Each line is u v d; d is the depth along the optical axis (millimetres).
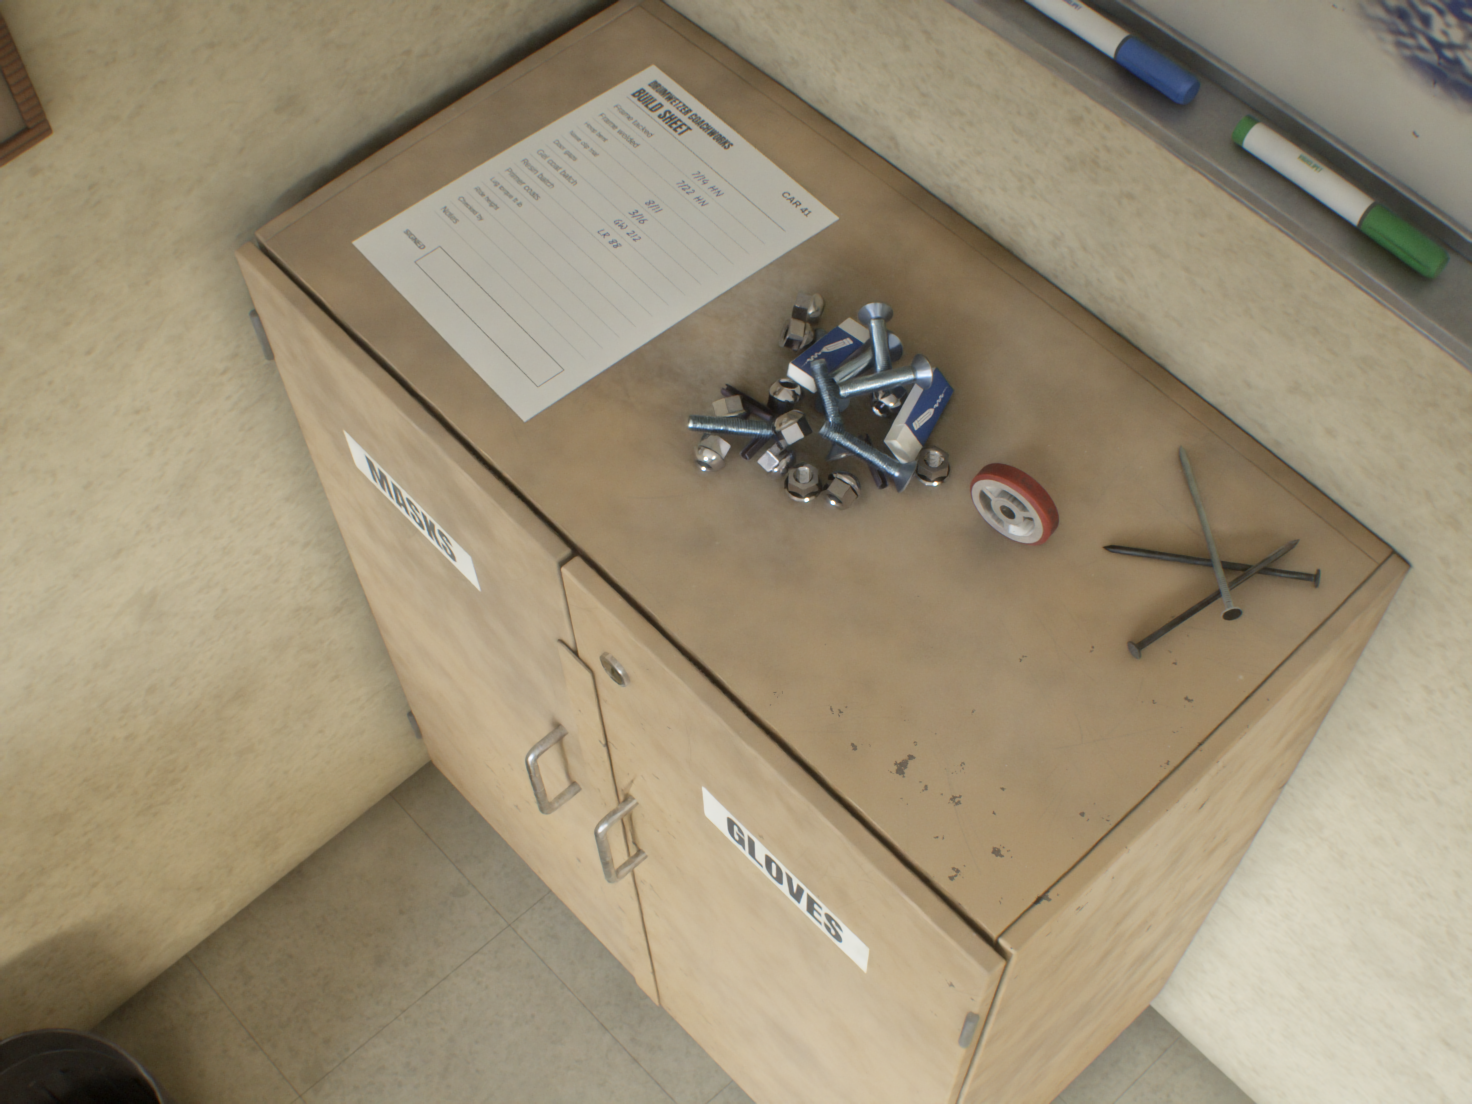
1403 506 1108
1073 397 1207
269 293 1294
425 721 1931
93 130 1168
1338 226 920
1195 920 1642
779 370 1224
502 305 1258
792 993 1410
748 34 1353
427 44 1344
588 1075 1948
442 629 1558
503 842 2089
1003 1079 1397
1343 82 904
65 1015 1922
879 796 1066
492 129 1347
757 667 1112
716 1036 1789
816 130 1336
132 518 1469
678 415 1208
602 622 1157
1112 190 1140
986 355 1226
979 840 1050
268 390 1488
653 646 1124
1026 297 1251
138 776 1725
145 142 1210
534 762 1425
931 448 1166
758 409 1199
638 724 1249
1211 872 1462
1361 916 1474
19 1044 1664
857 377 1158
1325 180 916
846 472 1153
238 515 1571
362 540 1586
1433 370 1009
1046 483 1173
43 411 1312
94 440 1374
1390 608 1185
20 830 1639
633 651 1145
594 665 1240
